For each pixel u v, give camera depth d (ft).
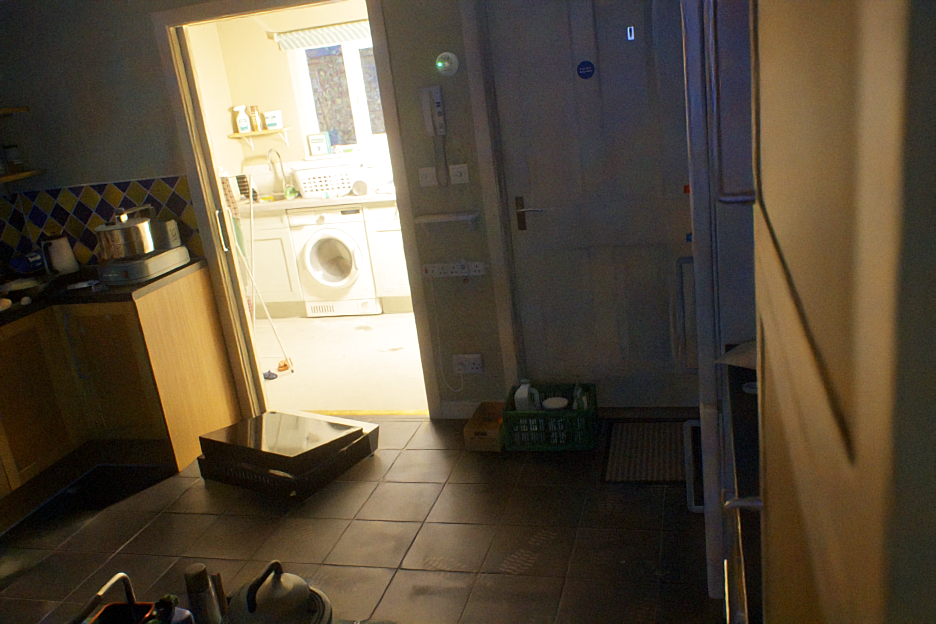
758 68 2.234
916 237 0.614
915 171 0.600
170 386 12.736
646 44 11.226
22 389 11.891
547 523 10.156
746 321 7.067
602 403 13.102
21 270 13.838
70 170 13.957
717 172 2.362
